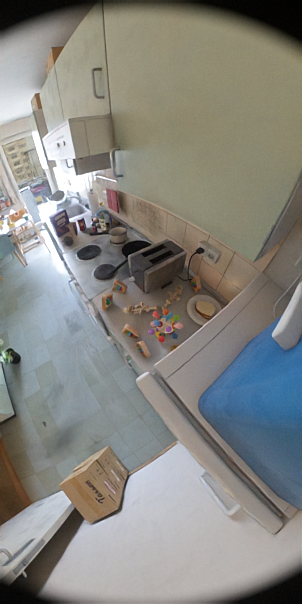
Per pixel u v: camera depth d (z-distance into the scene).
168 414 0.280
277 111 0.083
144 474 0.829
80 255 1.087
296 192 0.155
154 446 1.106
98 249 1.117
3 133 1.289
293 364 0.089
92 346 1.648
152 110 0.212
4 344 1.636
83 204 1.698
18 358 1.496
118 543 0.245
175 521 0.289
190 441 0.247
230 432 0.176
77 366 1.525
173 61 0.097
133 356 0.700
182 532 0.225
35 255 2.608
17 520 0.374
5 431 1.076
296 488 0.076
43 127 0.886
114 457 0.999
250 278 0.622
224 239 0.306
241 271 0.646
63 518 0.379
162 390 0.311
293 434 0.064
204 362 0.336
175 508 0.362
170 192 0.348
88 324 1.796
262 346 0.209
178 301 0.859
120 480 0.771
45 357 1.569
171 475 0.644
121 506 0.525
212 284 0.856
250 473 0.189
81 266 1.036
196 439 0.248
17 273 2.361
